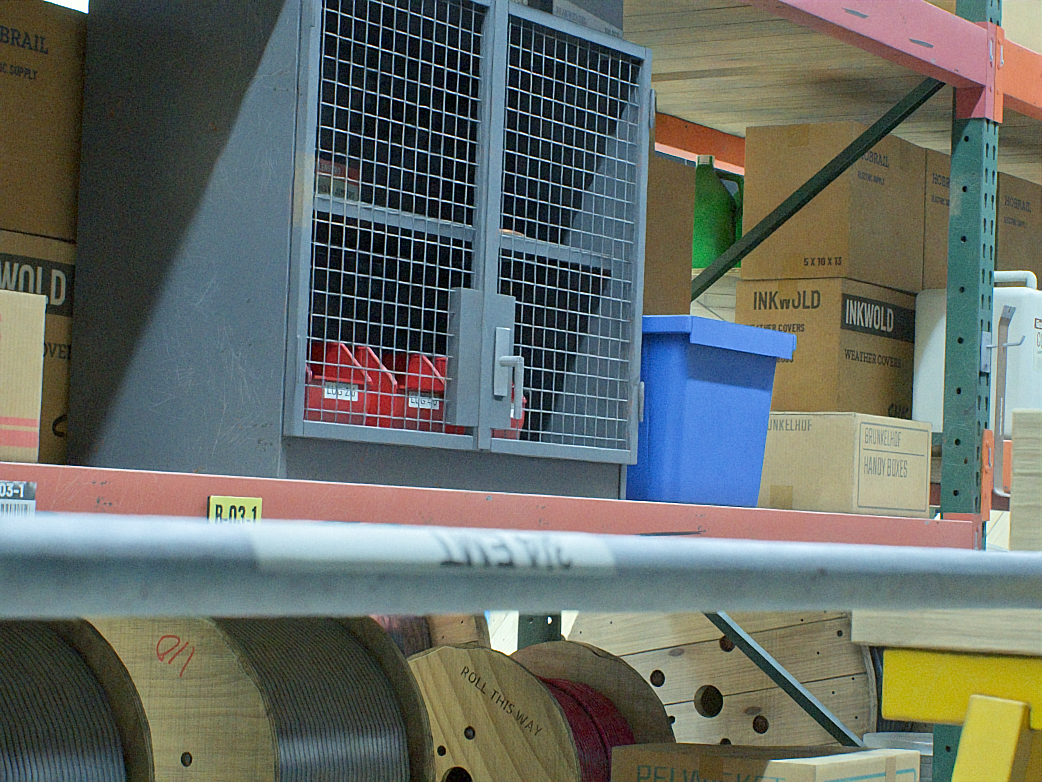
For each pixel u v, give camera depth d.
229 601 0.638
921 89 5.307
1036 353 5.474
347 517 3.444
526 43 4.152
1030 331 5.456
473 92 4.412
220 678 4.362
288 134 3.493
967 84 5.189
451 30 4.068
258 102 3.526
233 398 3.515
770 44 5.248
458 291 3.786
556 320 4.012
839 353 5.468
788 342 4.557
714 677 5.931
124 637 4.495
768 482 4.929
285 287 3.479
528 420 4.306
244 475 3.496
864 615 1.615
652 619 6.027
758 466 4.534
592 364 4.245
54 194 3.692
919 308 5.586
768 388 4.544
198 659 4.393
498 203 3.865
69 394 3.680
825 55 5.343
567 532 3.899
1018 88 5.341
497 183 3.857
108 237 3.659
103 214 3.667
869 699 5.723
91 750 4.006
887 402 5.643
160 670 4.441
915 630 1.596
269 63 3.520
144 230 3.623
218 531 0.637
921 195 5.776
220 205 3.550
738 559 0.852
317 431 3.501
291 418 3.461
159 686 4.440
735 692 5.900
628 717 5.259
